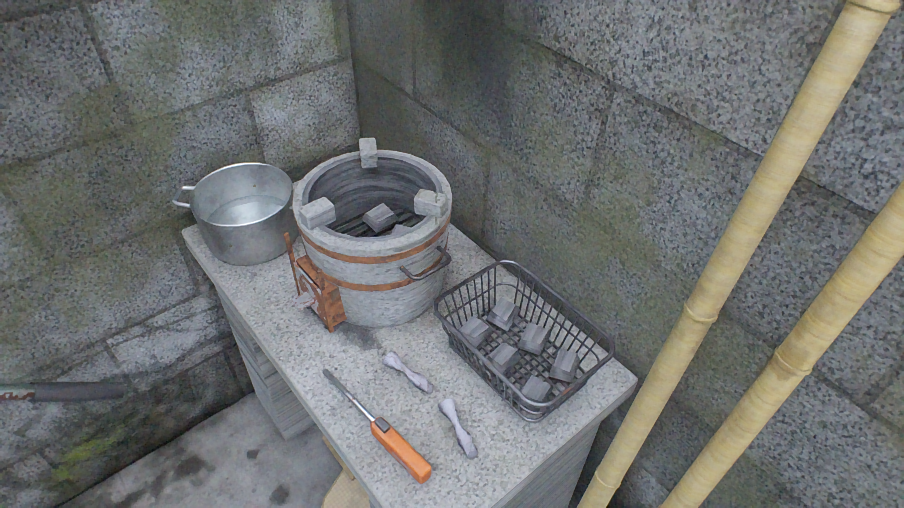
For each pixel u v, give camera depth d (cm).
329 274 91.4
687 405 87.9
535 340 93.3
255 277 106.1
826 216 59.3
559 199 89.9
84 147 96.7
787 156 43.0
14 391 85.3
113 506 137.3
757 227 46.6
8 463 121.6
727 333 75.9
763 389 51.3
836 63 39.0
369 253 84.9
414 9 97.1
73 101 91.8
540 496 108.0
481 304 103.3
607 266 88.1
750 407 52.8
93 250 107.7
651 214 77.0
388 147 125.5
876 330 60.4
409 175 100.7
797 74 55.5
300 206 90.4
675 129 68.5
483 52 88.5
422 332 98.5
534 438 85.5
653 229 77.8
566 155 84.4
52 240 101.8
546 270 100.6
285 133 120.5
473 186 106.7
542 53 79.4
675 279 78.7
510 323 97.6
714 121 64.2
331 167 97.6
